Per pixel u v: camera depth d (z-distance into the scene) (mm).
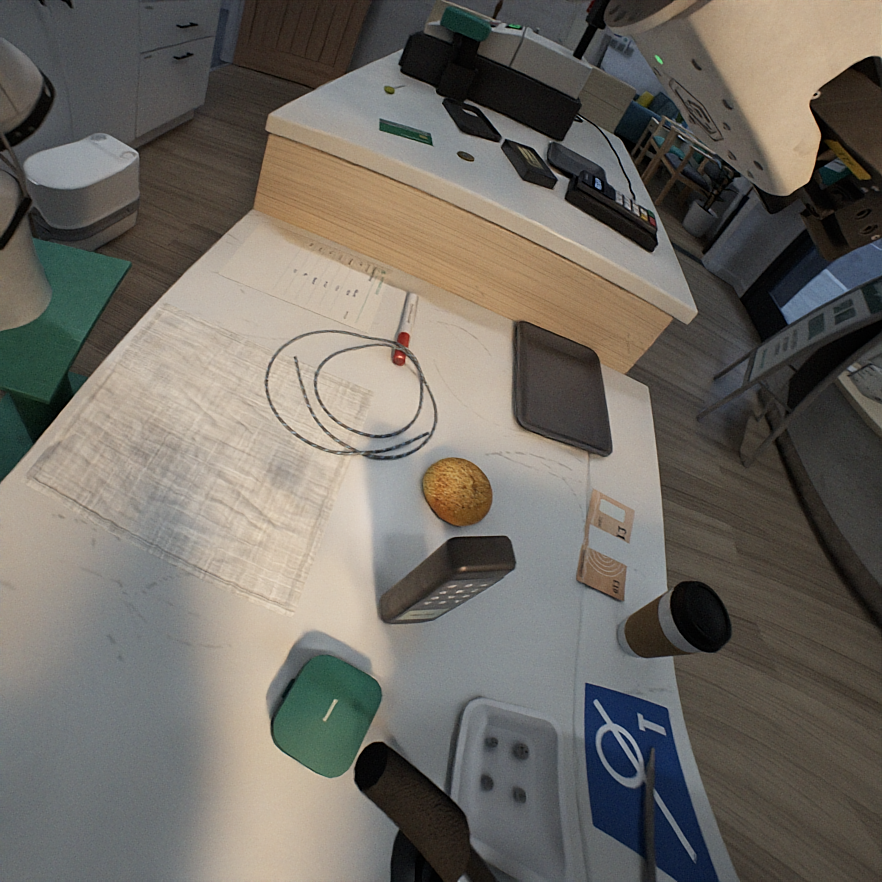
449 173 667
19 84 492
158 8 1643
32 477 365
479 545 301
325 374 566
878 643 1496
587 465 606
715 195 3751
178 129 2324
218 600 363
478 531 491
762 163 171
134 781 267
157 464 424
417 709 348
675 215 4211
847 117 151
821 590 1575
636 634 414
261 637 354
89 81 1502
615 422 676
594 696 393
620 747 368
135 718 284
